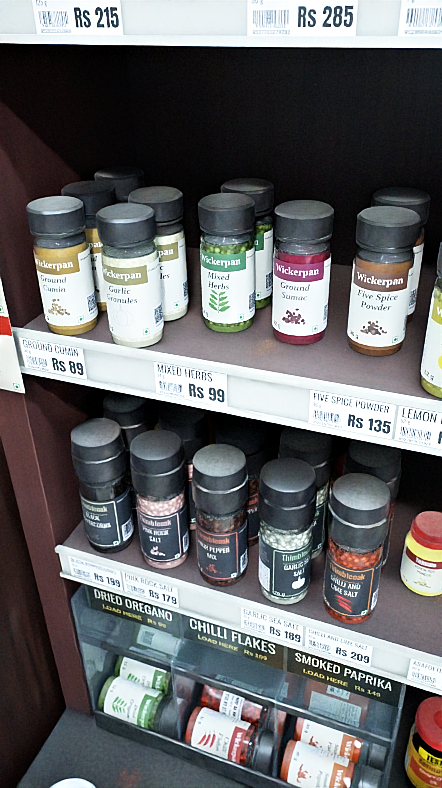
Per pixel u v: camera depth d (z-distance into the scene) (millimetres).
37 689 831
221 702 801
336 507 550
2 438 636
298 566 603
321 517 650
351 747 751
